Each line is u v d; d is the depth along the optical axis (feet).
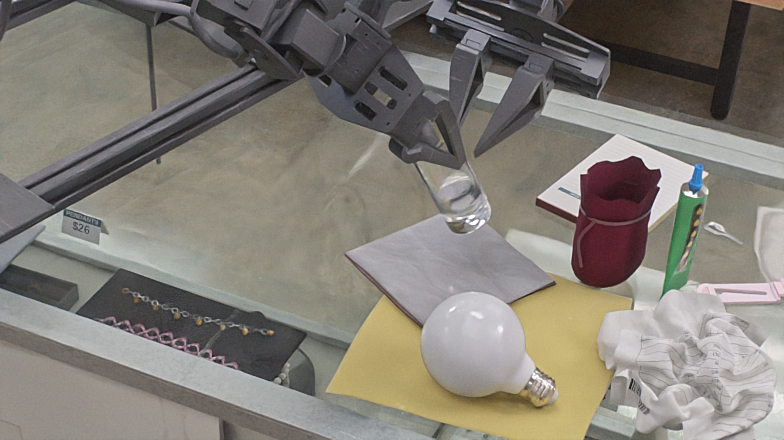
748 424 3.443
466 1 3.724
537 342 3.723
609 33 11.371
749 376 3.543
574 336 3.752
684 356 3.556
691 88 10.745
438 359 3.422
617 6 11.737
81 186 4.135
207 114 4.426
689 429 3.417
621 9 11.698
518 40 3.671
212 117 4.453
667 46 11.239
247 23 3.078
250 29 3.087
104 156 4.158
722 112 10.347
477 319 3.404
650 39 11.318
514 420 3.495
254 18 3.077
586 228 3.779
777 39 11.396
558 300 3.866
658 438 4.078
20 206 3.918
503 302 3.492
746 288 3.927
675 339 3.617
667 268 3.824
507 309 3.466
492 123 3.603
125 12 3.116
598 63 3.613
